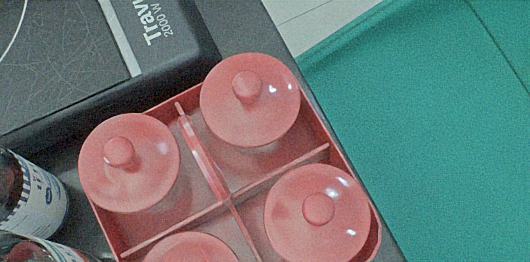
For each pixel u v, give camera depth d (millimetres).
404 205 771
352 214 396
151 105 505
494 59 810
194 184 482
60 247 381
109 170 409
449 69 815
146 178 407
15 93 446
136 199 406
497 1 781
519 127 790
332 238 391
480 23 806
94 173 411
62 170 492
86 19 462
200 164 310
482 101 804
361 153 793
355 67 814
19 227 408
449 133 795
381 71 815
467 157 785
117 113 479
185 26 461
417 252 754
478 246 752
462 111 802
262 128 416
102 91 446
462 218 763
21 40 459
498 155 783
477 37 813
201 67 473
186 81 484
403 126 800
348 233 393
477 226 759
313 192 399
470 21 807
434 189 775
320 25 1344
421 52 817
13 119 440
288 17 1353
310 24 1346
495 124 795
